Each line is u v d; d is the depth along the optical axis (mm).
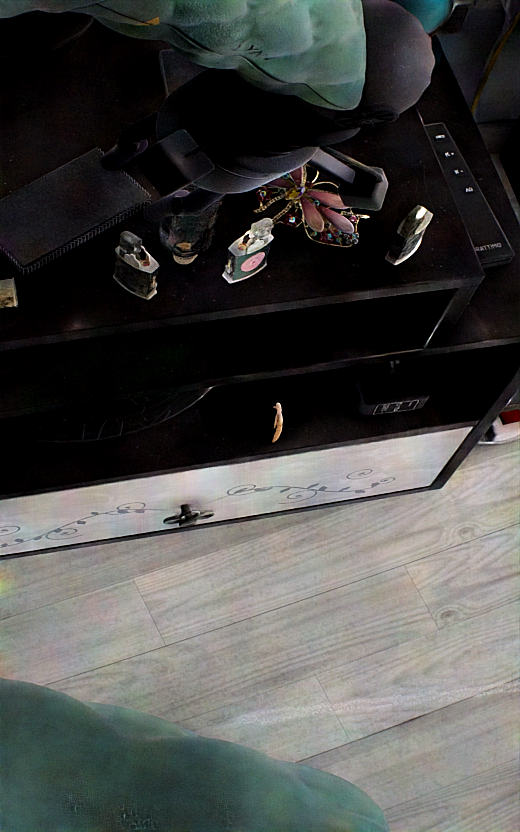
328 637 1574
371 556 1622
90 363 1142
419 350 1182
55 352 1143
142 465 1346
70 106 1085
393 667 1566
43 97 1087
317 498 1556
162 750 716
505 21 1562
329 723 1530
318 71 619
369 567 1616
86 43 1116
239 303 1023
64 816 676
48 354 1142
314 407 1392
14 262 1008
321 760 1510
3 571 1566
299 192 1039
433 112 1296
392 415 1398
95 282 1017
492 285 1217
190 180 767
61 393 1128
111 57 1112
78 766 694
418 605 1602
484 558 1636
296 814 693
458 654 1581
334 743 1520
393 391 1369
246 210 1059
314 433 1380
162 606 1569
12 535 1451
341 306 1180
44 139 1069
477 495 1670
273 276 1036
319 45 601
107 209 1036
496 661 1582
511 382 1313
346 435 1383
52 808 677
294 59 598
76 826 674
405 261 1054
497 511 1664
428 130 1261
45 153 1063
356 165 817
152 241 1038
